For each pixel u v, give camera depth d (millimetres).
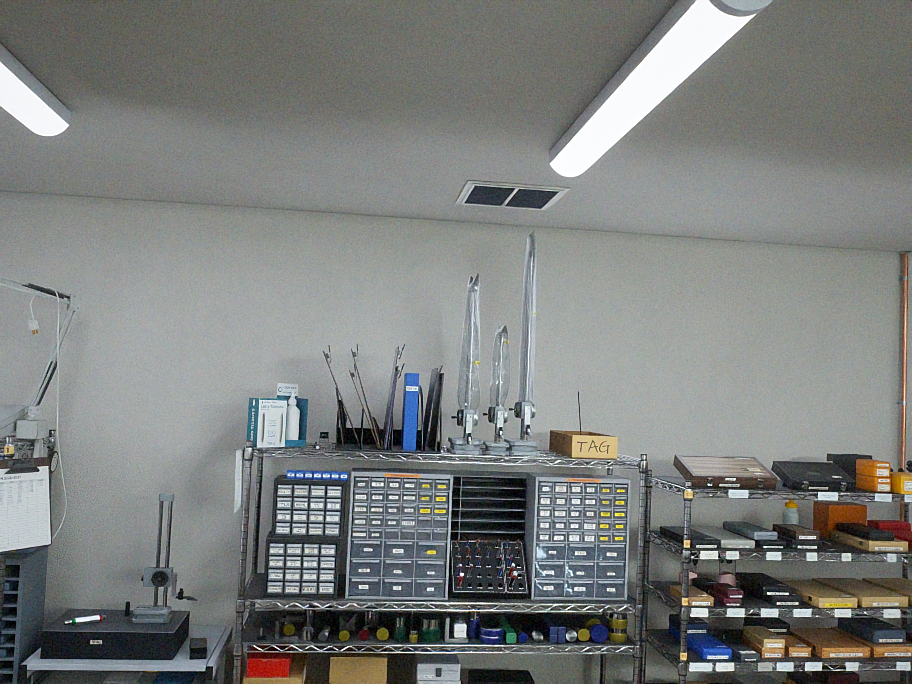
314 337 3788
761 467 3371
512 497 3529
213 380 3722
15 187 3560
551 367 3919
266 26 1840
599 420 3936
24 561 3074
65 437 3630
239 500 3091
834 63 1903
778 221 3589
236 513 3706
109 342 3674
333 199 3542
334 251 3819
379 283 3837
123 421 3664
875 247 4071
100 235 3692
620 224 3800
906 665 3279
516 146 2664
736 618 3972
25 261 3646
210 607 3671
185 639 3331
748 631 3409
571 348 3936
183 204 3744
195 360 3716
